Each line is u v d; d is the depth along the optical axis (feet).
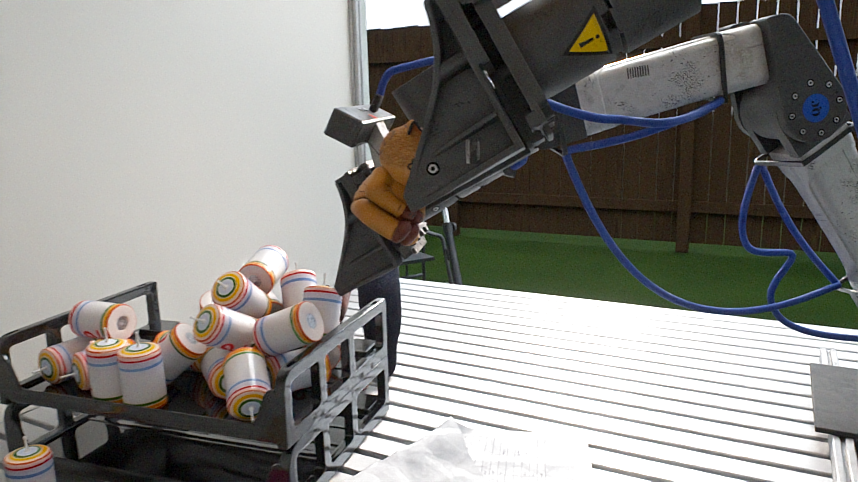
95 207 2.903
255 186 3.788
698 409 2.595
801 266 14.769
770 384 2.805
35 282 2.686
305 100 4.124
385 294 2.926
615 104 2.000
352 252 2.151
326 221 4.409
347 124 1.924
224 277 2.217
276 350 2.081
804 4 14.466
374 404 2.567
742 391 2.745
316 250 4.336
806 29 14.433
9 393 2.184
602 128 2.004
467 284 13.912
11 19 2.522
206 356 2.206
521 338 3.437
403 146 1.323
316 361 2.021
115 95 2.949
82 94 2.808
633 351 3.220
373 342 2.568
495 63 1.326
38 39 2.621
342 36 4.414
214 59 3.445
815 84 1.973
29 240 2.651
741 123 2.247
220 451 2.270
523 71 1.225
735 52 1.991
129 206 3.057
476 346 3.337
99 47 2.861
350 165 4.606
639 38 1.262
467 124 1.278
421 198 1.315
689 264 15.187
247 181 3.728
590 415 2.569
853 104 1.112
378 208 1.353
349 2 4.430
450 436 2.323
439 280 14.280
